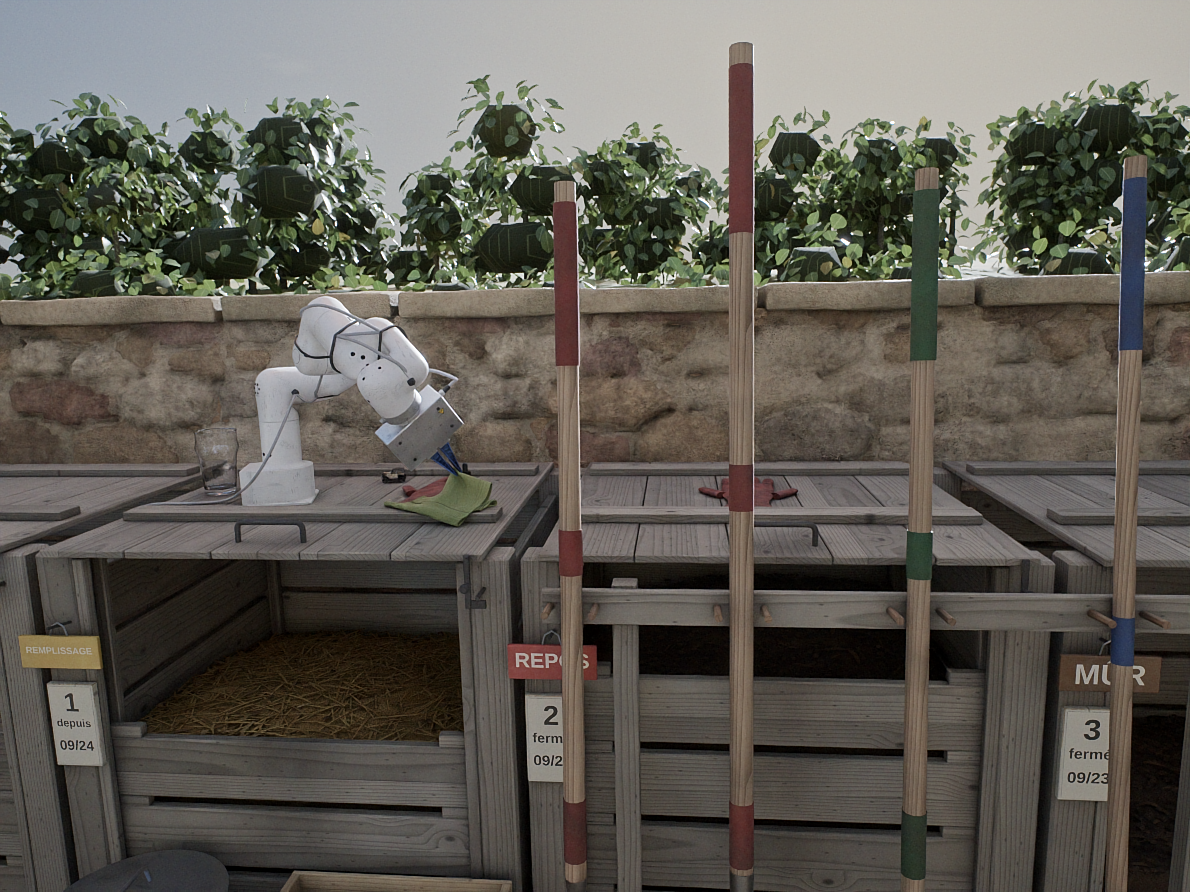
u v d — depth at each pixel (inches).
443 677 75.47
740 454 49.08
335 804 63.62
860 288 82.72
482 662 57.17
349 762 60.45
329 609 89.93
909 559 48.84
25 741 61.72
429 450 61.83
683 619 51.58
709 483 74.43
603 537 57.82
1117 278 80.39
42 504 71.78
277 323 90.26
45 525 64.50
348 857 61.78
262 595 89.37
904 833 50.23
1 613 60.12
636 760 54.09
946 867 57.39
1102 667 51.73
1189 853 51.59
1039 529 81.31
